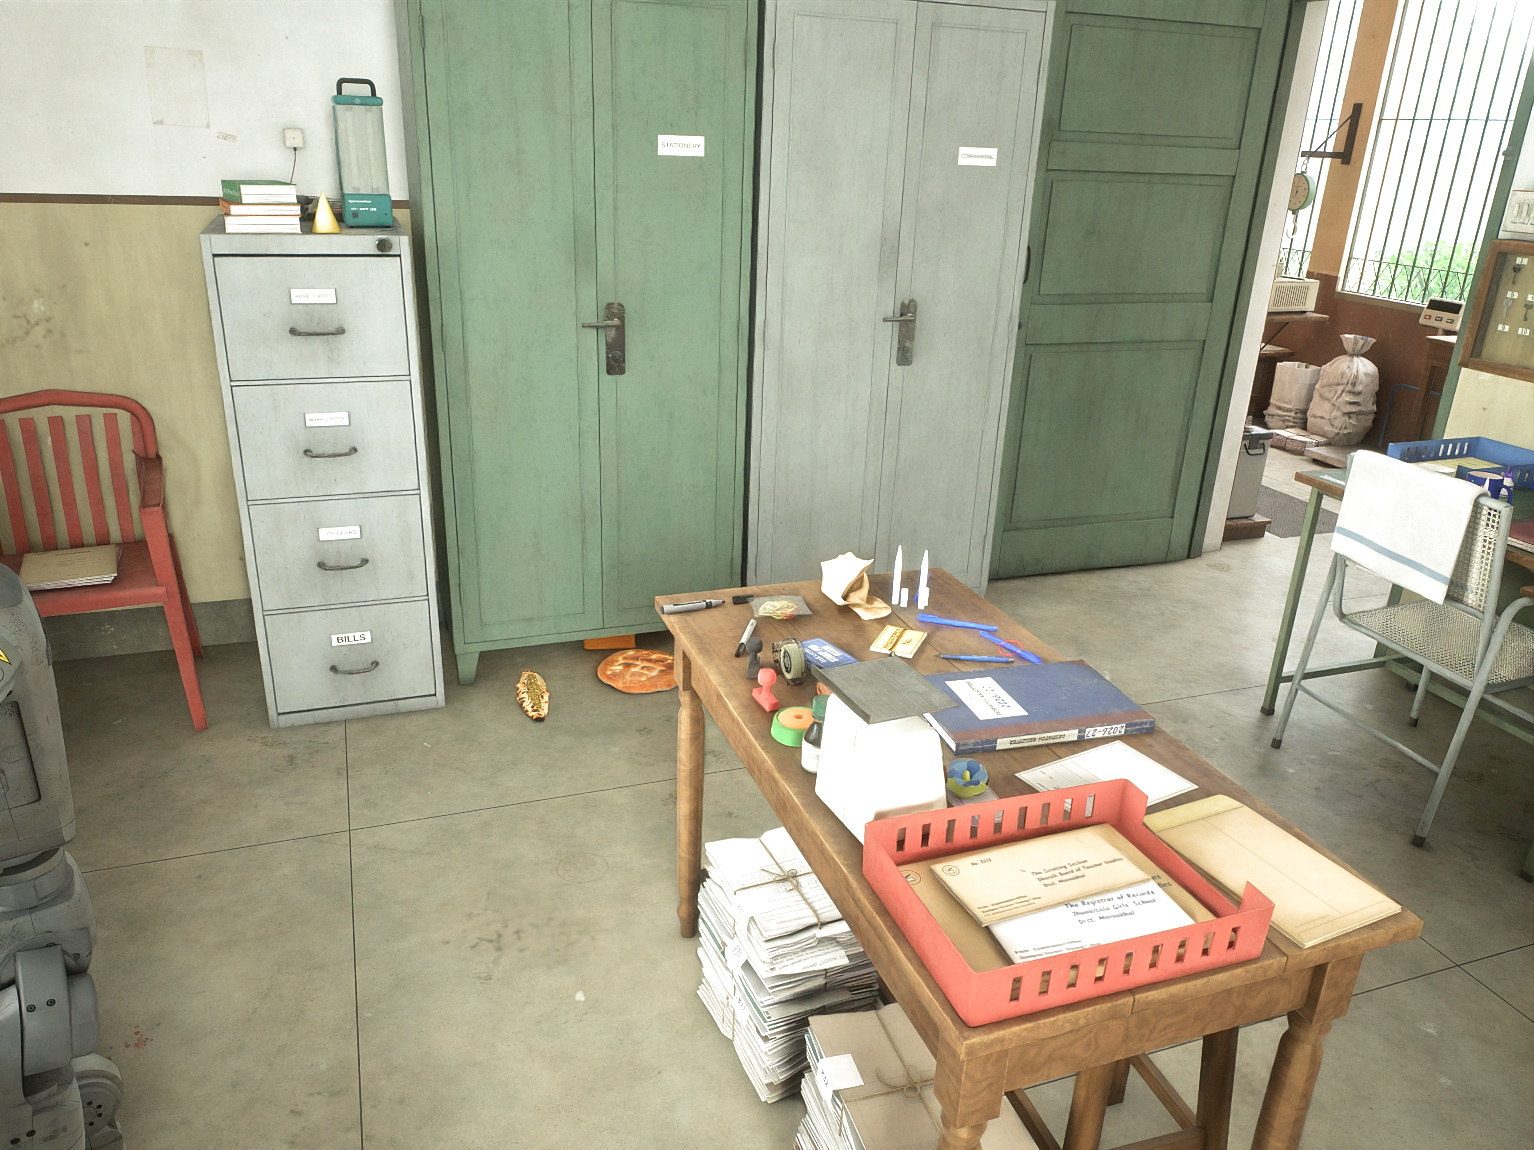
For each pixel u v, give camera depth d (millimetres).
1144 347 4251
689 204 3130
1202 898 1340
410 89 2875
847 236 3323
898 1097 1568
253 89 3108
